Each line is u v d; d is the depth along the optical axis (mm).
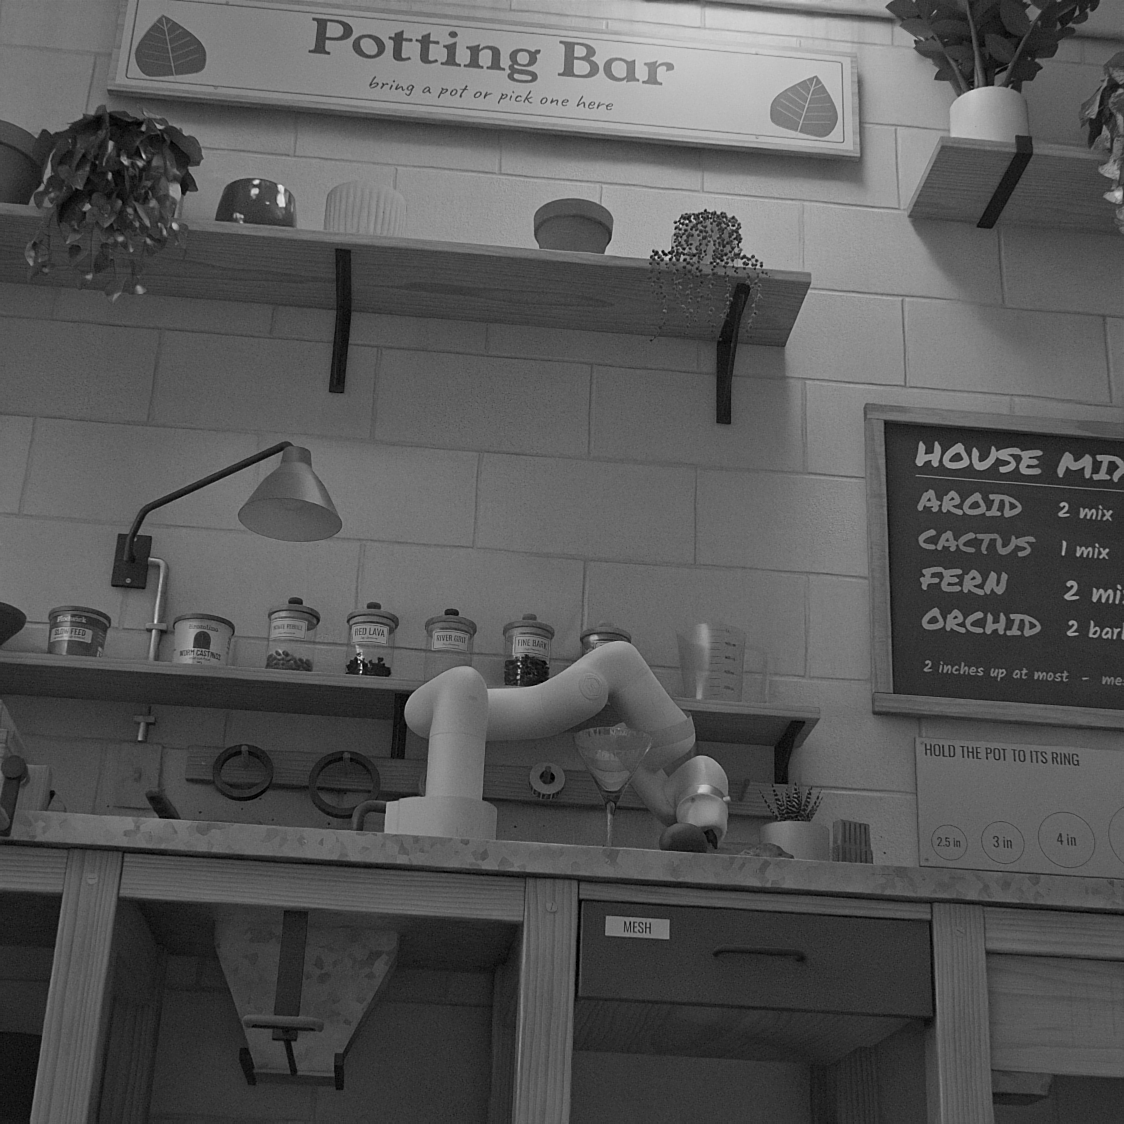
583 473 3523
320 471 3475
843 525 3531
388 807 2641
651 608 3429
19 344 3520
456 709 2676
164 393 3508
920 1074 3144
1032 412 3665
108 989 2443
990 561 3516
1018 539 3539
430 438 3522
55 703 3257
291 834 2493
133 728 3252
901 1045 3160
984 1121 2450
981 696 3408
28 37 3791
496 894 2513
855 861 2656
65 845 2475
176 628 3214
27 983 3069
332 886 2497
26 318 3543
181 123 3744
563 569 3443
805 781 3327
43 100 3735
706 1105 3092
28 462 3428
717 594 3452
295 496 2927
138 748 3232
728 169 3822
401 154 3764
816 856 2709
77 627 3176
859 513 3544
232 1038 3065
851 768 3344
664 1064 3112
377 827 3223
